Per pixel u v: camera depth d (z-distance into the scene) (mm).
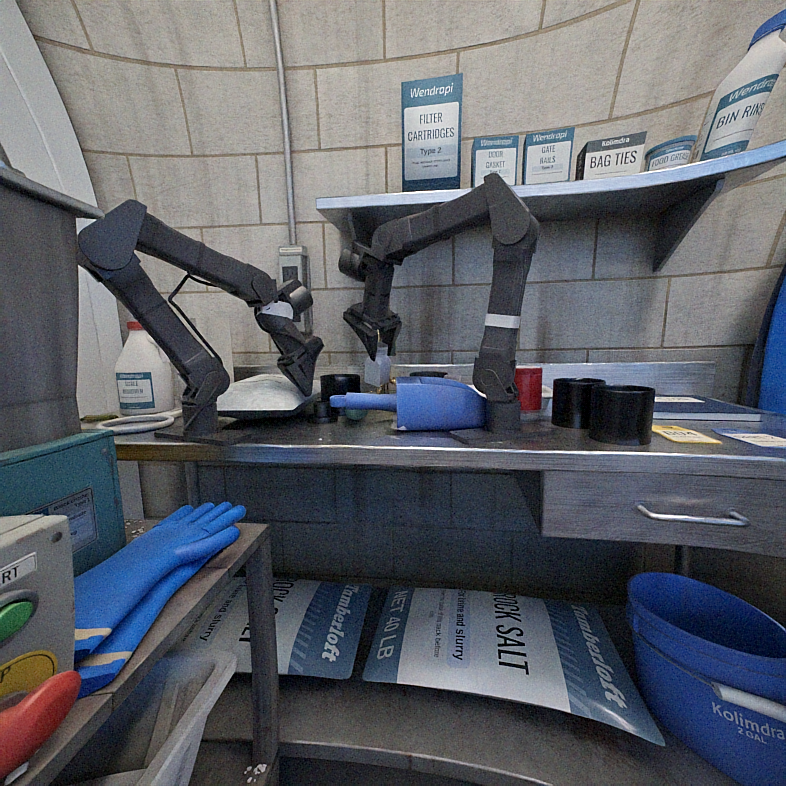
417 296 1355
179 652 789
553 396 914
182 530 647
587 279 1284
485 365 793
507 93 1229
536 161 1097
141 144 1385
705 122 1076
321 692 1043
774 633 975
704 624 1079
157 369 1097
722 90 1055
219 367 831
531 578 1472
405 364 1333
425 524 1488
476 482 1438
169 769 628
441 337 1368
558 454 730
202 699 694
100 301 1402
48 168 1291
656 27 1180
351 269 906
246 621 1132
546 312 1315
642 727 919
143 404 1085
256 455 802
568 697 946
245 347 1458
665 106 1196
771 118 1185
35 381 561
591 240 1265
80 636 458
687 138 1029
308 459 790
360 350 1409
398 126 1278
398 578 1537
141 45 1339
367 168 1308
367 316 939
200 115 1346
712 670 902
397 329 978
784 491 724
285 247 1337
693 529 751
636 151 1050
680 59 1183
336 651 1068
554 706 942
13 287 533
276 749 849
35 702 350
